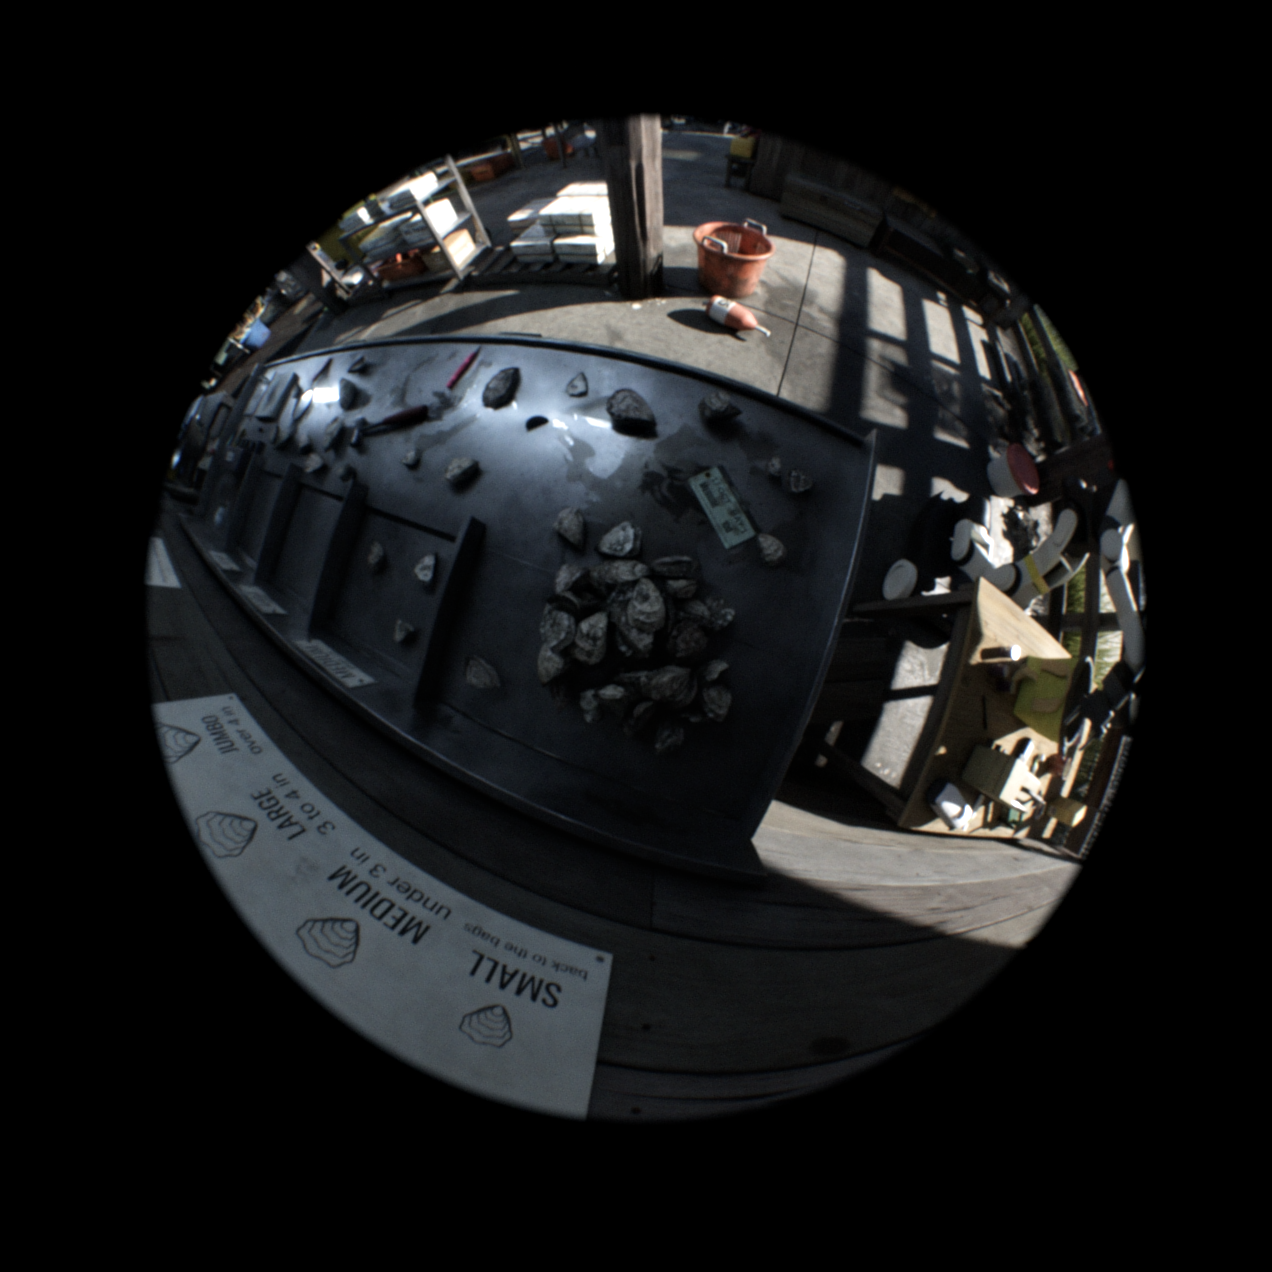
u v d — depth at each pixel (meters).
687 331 1.491
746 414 0.565
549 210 1.073
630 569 0.535
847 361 1.457
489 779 0.413
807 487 0.540
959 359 1.425
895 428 1.439
